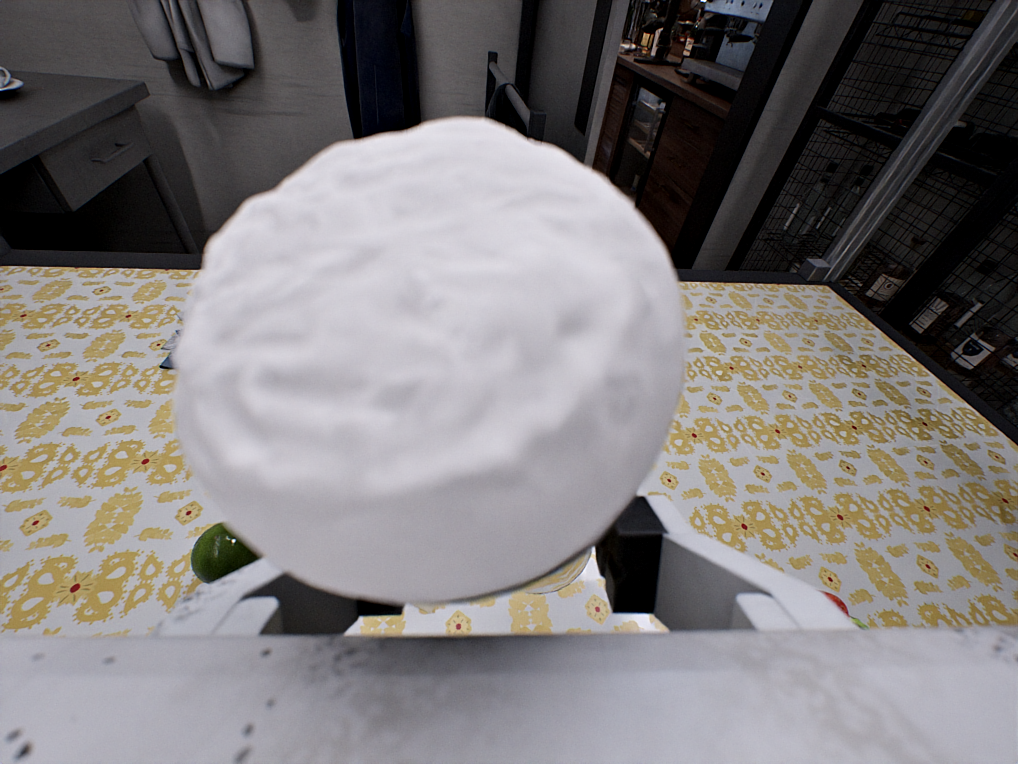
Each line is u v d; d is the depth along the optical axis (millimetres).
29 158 901
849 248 856
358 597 79
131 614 338
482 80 1507
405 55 1366
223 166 1568
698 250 2157
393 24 1286
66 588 345
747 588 64
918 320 1287
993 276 1497
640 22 3355
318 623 71
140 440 451
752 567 67
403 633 351
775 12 1593
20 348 523
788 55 1602
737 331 733
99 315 581
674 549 75
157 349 548
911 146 741
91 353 530
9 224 1587
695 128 2125
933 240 1652
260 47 1348
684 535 77
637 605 81
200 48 1261
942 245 1127
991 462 574
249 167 1584
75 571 355
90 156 1104
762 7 1789
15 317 560
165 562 368
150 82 1365
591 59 884
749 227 1809
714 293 820
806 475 521
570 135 1039
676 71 2560
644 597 81
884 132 1260
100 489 408
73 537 374
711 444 539
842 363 701
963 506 513
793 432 572
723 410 587
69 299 597
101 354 531
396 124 1465
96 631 327
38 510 387
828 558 443
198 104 1425
